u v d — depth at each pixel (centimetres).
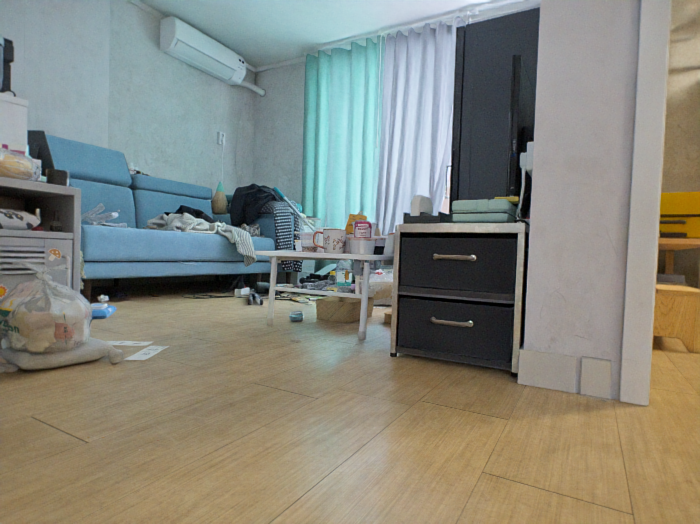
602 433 78.9
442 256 120.8
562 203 103.8
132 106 338.5
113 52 323.3
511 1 315.4
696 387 110.7
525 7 321.2
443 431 77.3
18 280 126.6
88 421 76.3
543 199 105.9
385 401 92.0
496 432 77.7
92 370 107.1
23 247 127.3
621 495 58.2
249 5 339.0
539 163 106.3
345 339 156.3
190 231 273.9
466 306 121.1
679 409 93.4
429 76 352.8
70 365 110.8
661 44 92.8
